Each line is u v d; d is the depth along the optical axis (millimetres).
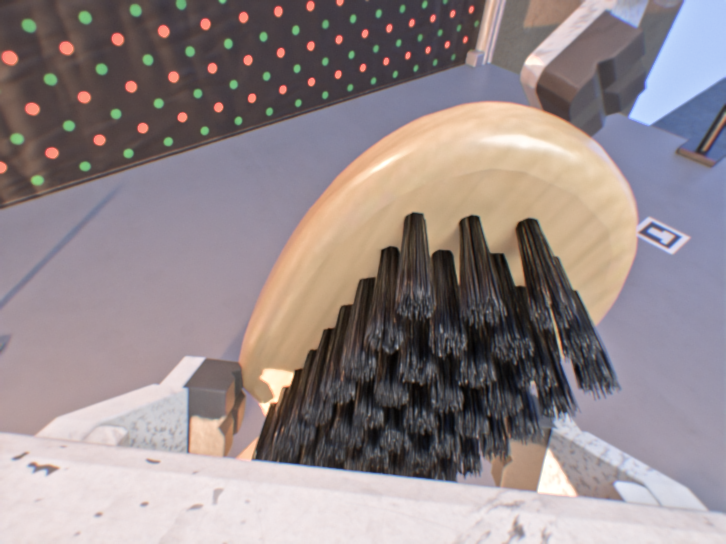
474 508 61
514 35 1411
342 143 759
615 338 489
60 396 409
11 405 400
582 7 92
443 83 962
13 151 566
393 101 886
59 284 504
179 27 612
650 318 513
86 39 551
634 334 495
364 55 845
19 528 51
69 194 622
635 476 83
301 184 667
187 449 103
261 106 761
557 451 97
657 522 62
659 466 391
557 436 97
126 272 522
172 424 97
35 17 509
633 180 722
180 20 608
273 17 690
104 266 527
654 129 857
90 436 78
